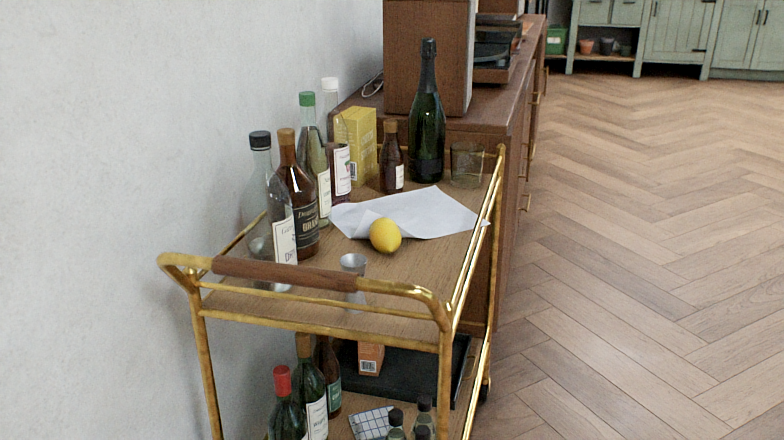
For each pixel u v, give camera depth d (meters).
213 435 1.133
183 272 0.987
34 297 0.772
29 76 0.730
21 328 0.758
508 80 1.836
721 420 1.759
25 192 0.742
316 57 1.563
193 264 0.865
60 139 0.785
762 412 1.785
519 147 1.943
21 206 0.738
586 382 1.904
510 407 1.811
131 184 0.927
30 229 0.755
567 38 5.919
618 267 2.515
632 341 2.083
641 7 5.117
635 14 5.150
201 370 1.071
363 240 1.227
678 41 5.158
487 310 1.694
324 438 1.365
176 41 0.997
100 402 0.912
